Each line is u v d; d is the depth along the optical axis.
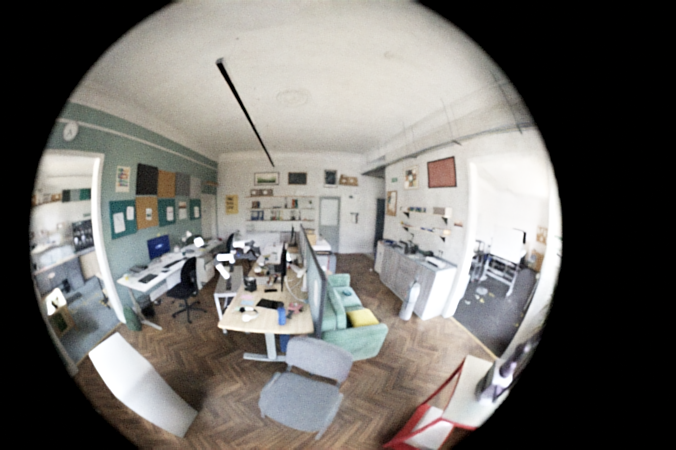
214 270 3.889
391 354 1.417
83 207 1.794
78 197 1.508
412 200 2.979
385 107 1.981
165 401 0.408
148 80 0.779
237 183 5.308
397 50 0.657
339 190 5.412
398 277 2.743
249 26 0.544
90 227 2.166
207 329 1.878
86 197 1.860
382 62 0.956
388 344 1.597
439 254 2.183
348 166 5.248
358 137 3.563
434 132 1.885
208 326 1.945
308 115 2.693
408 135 2.646
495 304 1.356
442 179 1.992
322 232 5.794
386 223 4.178
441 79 0.754
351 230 5.686
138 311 1.522
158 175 2.378
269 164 5.208
